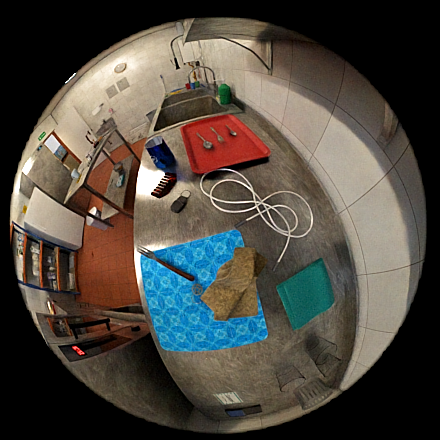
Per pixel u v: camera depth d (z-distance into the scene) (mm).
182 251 344
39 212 479
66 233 1099
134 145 2184
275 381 161
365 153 115
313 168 326
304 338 218
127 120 1840
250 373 195
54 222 834
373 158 97
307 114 228
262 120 466
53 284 620
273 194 372
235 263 288
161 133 593
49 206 715
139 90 1277
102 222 1267
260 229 346
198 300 296
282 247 322
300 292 265
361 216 184
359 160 142
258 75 279
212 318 276
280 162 420
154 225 386
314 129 239
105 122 1509
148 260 345
